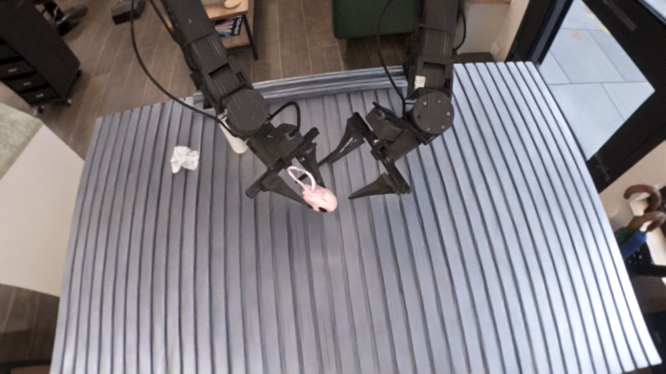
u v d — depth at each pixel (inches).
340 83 33.55
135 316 24.48
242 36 82.39
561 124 31.74
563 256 25.95
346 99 33.60
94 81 87.49
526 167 29.55
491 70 35.18
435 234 27.06
